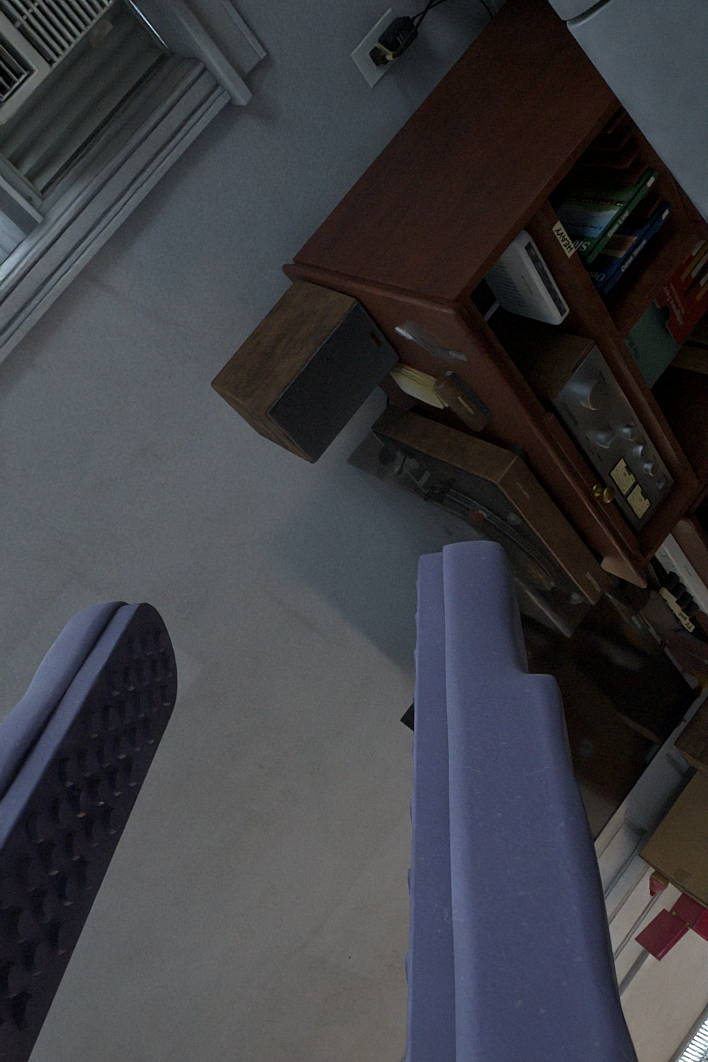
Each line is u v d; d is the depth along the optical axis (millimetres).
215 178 1582
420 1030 61
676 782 3338
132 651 123
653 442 1771
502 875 70
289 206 1680
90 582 1704
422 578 118
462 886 70
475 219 1384
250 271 1679
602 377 1602
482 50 1643
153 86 1519
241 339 1715
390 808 2436
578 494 1584
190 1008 2250
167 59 1535
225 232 1626
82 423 1593
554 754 82
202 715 1963
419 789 82
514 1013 60
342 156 1708
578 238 1501
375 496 2037
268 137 1613
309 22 1585
